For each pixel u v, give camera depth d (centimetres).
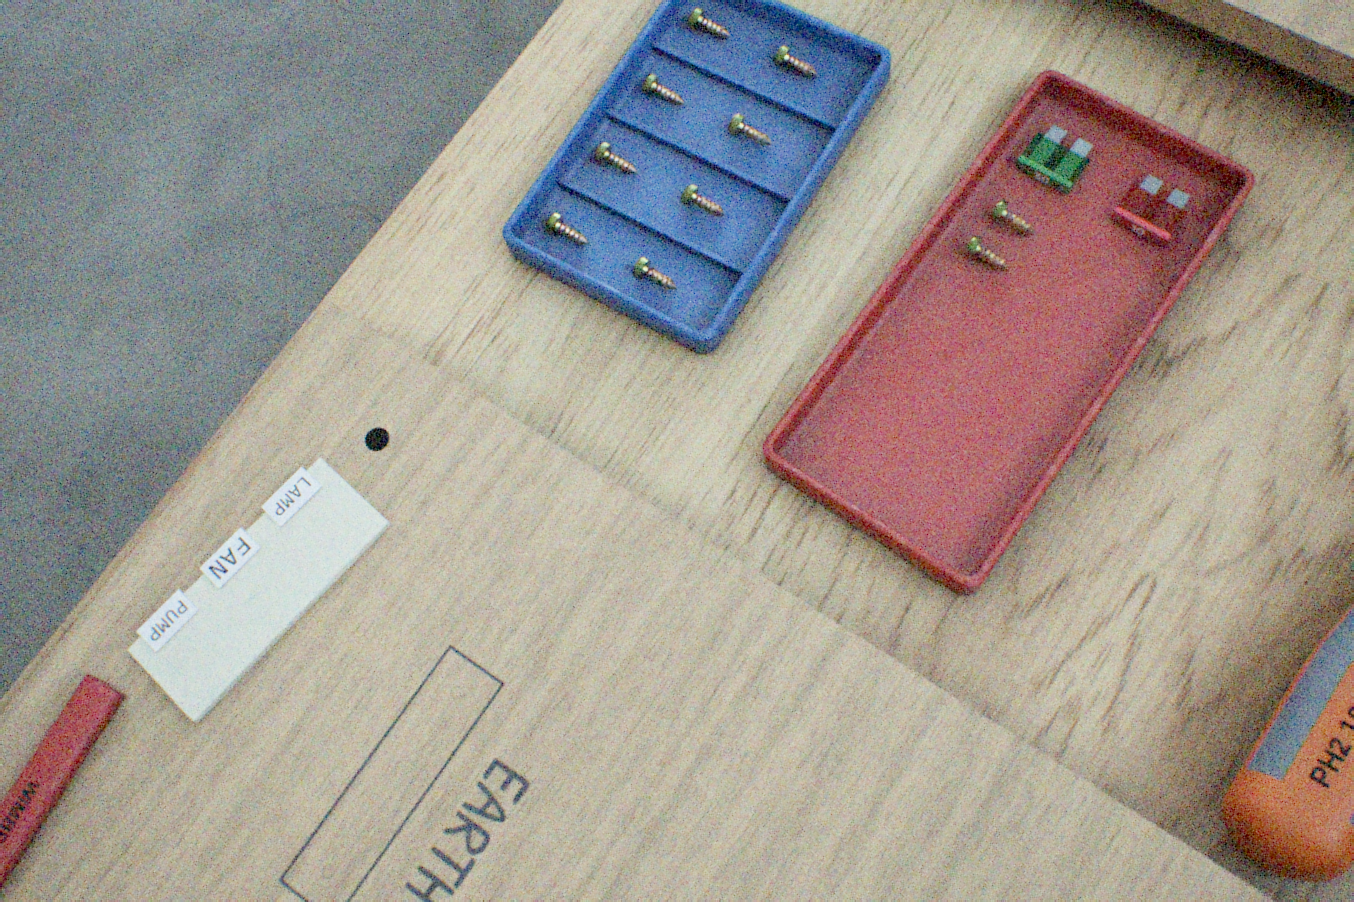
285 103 142.3
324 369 39.2
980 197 42.1
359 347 39.3
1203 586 37.5
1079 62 43.6
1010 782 33.1
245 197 138.9
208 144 141.7
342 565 36.8
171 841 35.1
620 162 43.5
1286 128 42.0
